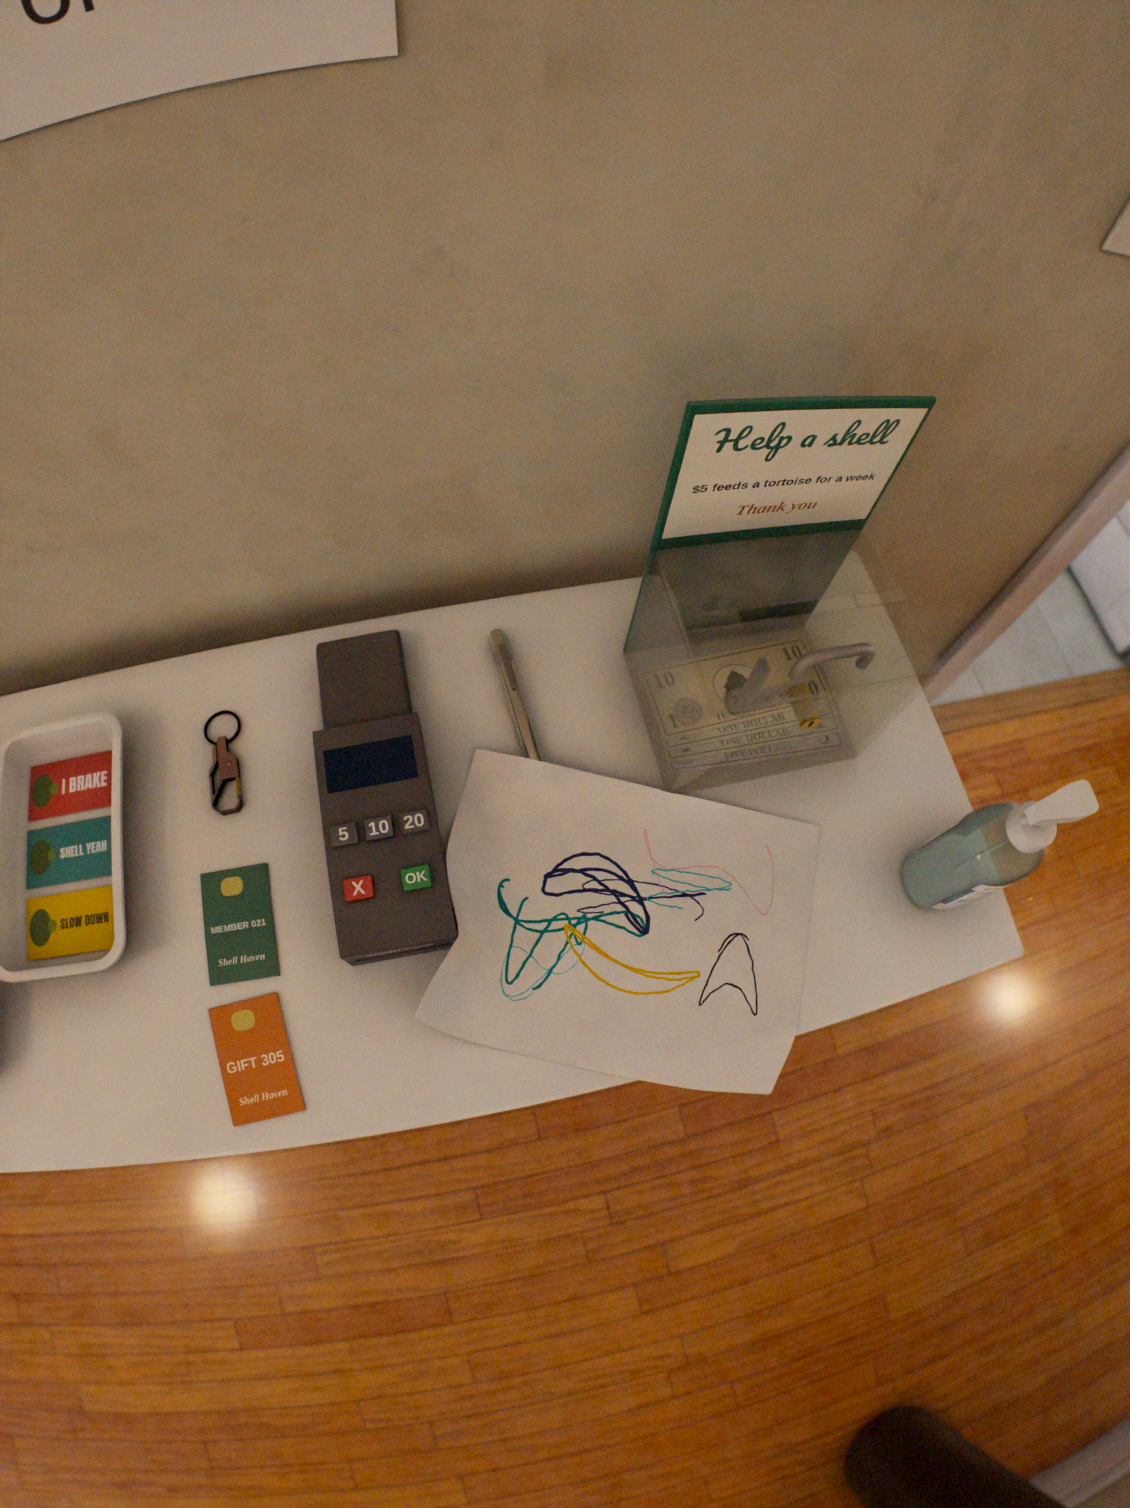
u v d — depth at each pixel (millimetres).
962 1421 965
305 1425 934
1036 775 1513
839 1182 1160
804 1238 1118
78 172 262
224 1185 1098
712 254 400
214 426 435
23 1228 1016
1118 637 1648
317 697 597
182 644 635
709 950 533
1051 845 1446
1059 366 526
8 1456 821
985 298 453
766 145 334
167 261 323
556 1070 494
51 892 511
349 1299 1038
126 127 251
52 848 523
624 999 516
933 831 582
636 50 276
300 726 586
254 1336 993
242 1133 459
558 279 399
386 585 637
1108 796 1504
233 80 249
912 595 864
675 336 456
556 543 639
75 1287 986
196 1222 1065
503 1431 958
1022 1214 1132
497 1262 1083
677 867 558
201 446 447
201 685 596
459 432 498
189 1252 1042
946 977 533
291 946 516
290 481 499
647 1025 509
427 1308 1042
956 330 481
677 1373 1014
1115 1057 1259
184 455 449
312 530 551
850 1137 1194
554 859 555
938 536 750
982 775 1503
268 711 590
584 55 275
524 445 523
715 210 371
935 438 597
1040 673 1627
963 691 1588
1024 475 670
